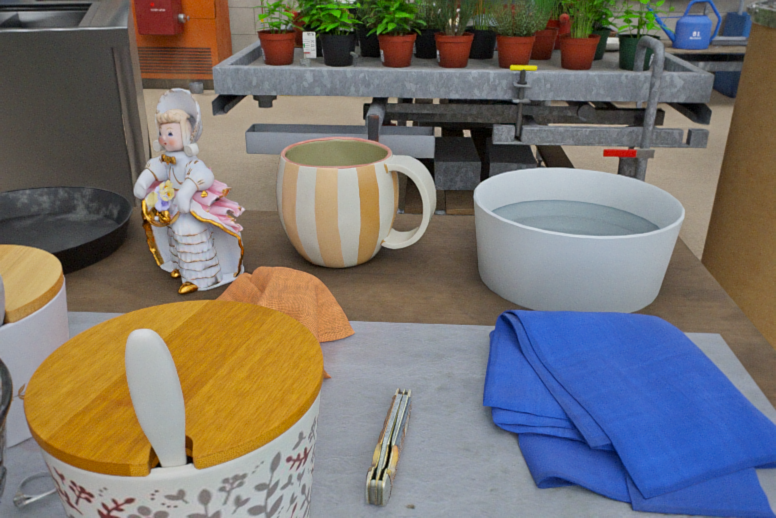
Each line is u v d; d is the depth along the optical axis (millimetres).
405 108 1810
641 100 1681
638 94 1675
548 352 405
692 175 3392
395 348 438
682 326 469
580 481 321
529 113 1797
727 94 5102
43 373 268
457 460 344
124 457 225
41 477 332
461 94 1700
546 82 1676
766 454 333
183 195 480
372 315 480
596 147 3841
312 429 270
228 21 5351
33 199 647
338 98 4983
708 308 493
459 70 1681
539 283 476
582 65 1878
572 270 462
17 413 346
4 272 362
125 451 227
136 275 535
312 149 571
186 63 5142
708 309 491
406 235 552
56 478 244
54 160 1653
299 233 524
